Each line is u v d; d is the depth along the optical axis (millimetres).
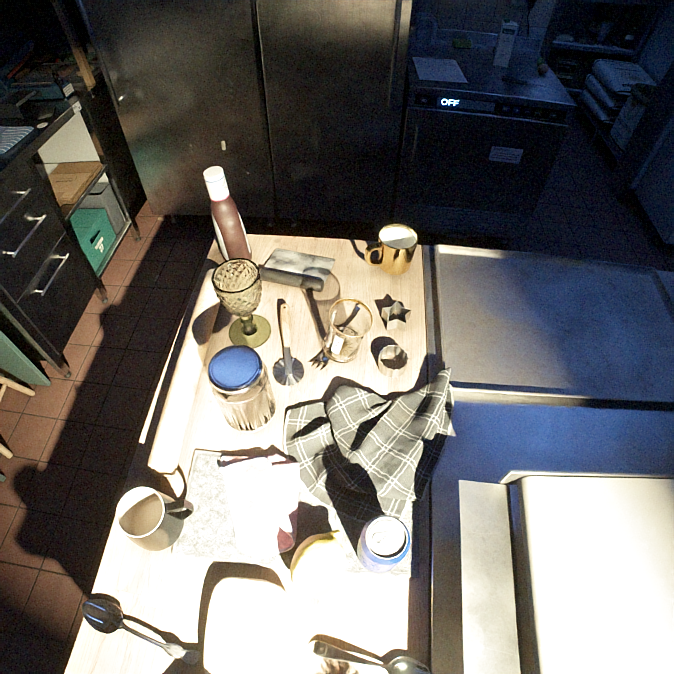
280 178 2069
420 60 1818
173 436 685
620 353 837
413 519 645
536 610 458
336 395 756
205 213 2284
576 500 531
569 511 522
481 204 2076
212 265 986
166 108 1789
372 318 749
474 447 722
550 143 1756
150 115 1819
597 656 420
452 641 541
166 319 2041
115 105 1722
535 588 473
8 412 1717
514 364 822
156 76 1667
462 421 752
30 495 1501
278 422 751
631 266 977
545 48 2007
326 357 830
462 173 1945
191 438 730
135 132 1894
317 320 888
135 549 612
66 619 1253
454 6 1919
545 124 1689
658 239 2380
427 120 1752
